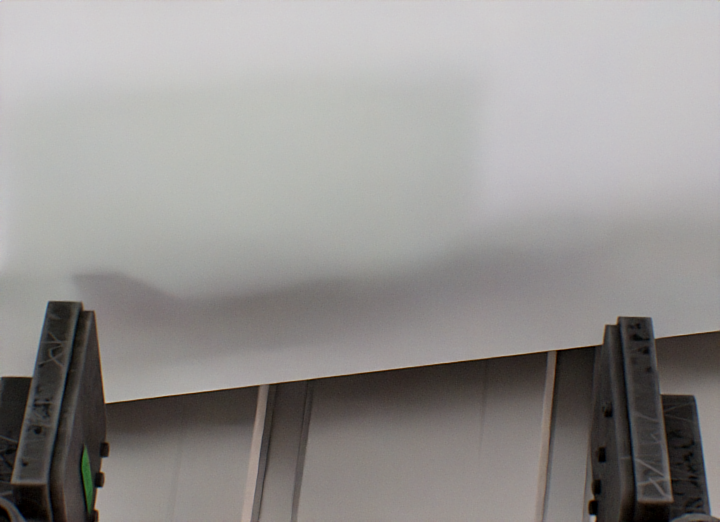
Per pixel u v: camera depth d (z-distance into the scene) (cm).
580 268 34.8
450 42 26.0
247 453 40.6
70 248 31.5
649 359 30.8
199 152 28.5
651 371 30.6
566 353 42.1
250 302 34.7
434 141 29.0
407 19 25.3
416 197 30.9
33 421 29.7
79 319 31.4
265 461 41.5
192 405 41.1
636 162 30.5
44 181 28.9
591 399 41.7
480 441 40.3
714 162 30.8
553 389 41.4
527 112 28.3
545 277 35.1
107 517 40.3
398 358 38.6
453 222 32.1
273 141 28.4
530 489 39.9
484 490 39.9
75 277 32.7
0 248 31.2
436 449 40.3
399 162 29.6
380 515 39.9
